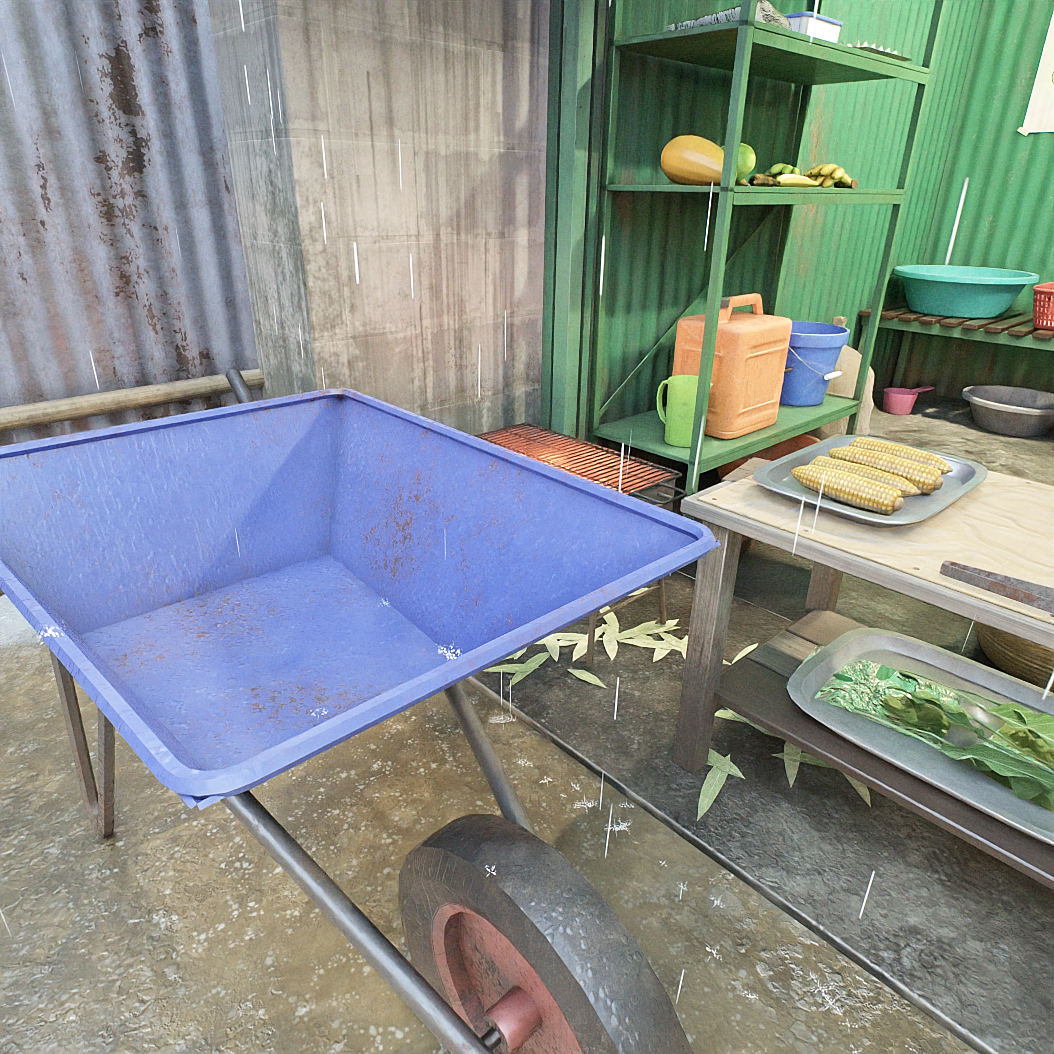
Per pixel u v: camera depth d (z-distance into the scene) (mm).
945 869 1094
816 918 1017
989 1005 912
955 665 1265
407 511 1094
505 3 1659
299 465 1223
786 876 1079
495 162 1777
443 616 1002
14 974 945
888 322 3190
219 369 1837
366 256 1627
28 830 1153
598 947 606
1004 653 1499
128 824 1168
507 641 534
